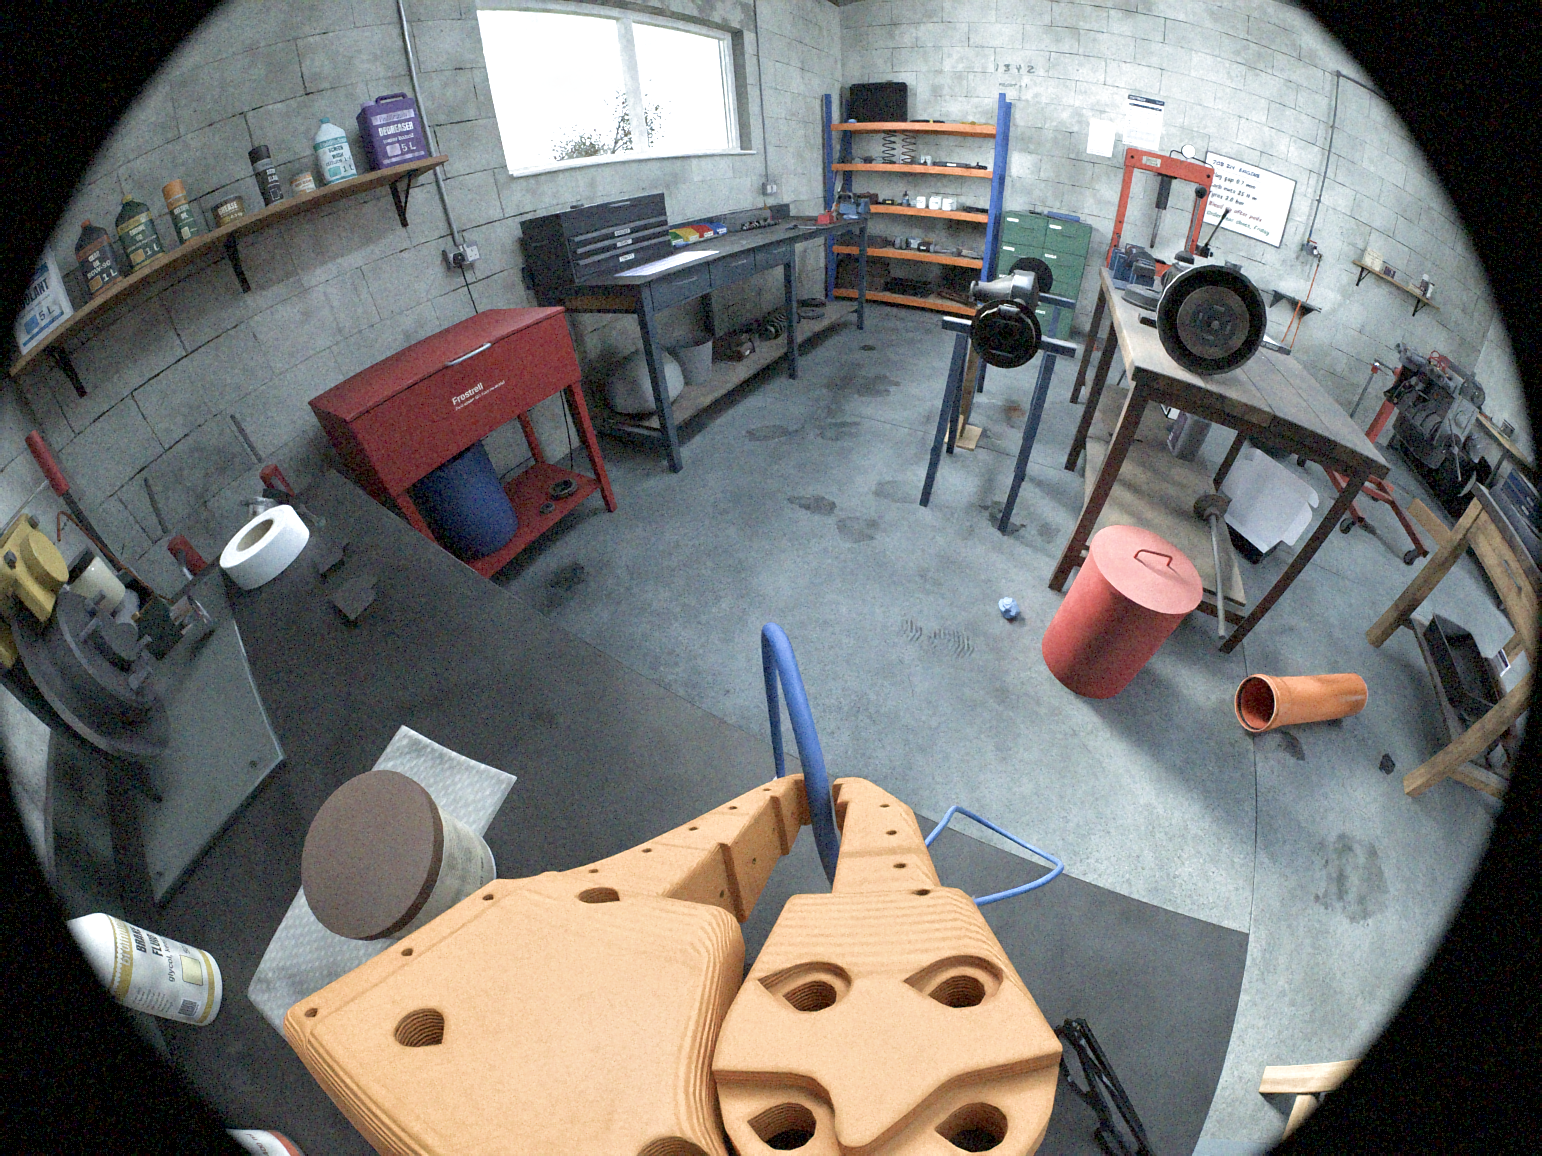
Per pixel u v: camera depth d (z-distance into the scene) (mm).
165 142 470
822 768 95
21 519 147
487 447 2029
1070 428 2374
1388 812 709
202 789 297
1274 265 2292
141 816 257
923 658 1414
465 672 424
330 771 341
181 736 339
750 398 2762
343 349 1313
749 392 2826
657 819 322
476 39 1099
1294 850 772
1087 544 1434
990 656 1394
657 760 357
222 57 451
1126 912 234
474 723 383
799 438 2385
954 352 1628
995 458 2173
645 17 1664
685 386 2489
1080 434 1938
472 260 1570
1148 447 1863
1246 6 1066
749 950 254
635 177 2084
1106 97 2269
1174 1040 162
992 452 2213
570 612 1645
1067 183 2915
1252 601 1407
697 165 2389
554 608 1663
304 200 842
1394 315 1743
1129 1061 163
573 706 395
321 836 215
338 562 551
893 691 1343
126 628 322
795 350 2793
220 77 492
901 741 1229
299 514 685
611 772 350
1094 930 231
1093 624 1119
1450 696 681
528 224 1619
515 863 296
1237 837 856
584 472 2310
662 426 2062
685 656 1484
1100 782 1060
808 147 3212
